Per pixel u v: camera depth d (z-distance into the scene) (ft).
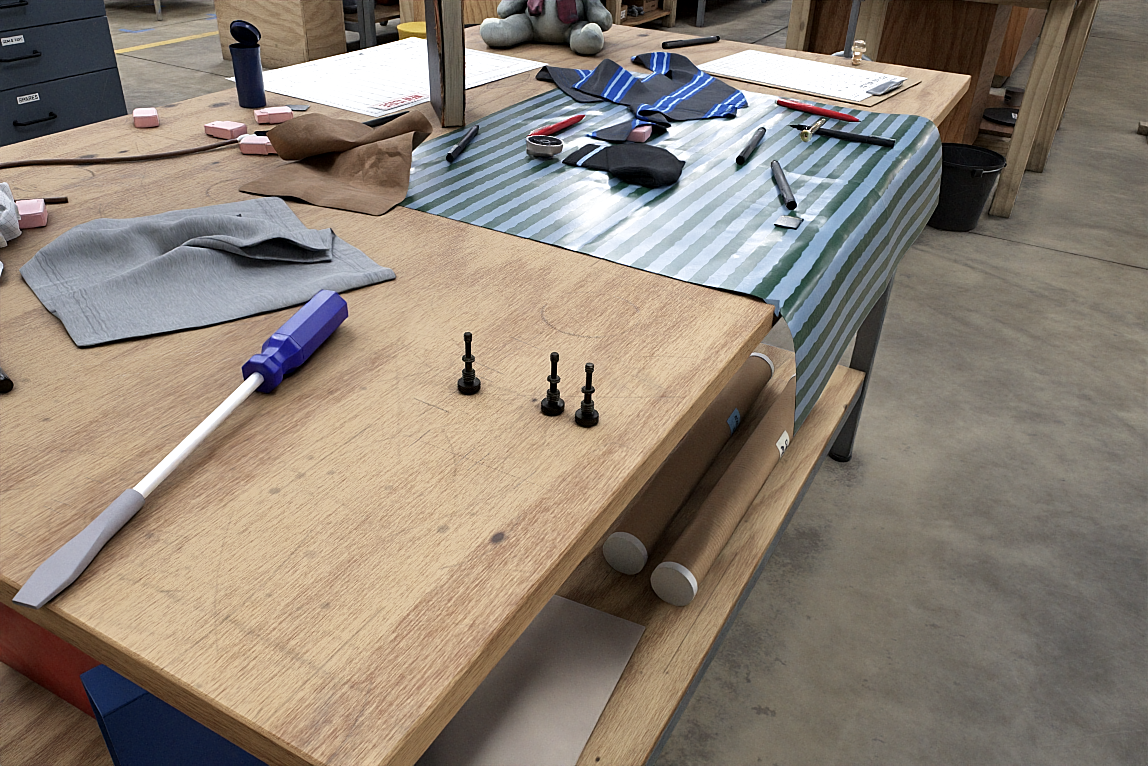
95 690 2.508
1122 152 13.271
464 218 3.040
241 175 3.317
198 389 2.092
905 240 3.879
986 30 10.233
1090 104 15.660
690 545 4.208
